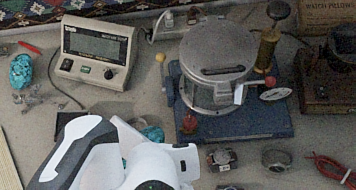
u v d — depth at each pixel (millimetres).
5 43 1343
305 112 1037
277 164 978
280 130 1019
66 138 690
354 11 1079
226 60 938
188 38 983
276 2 908
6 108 1238
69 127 718
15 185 1118
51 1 1225
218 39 964
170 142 1093
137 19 1279
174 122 1114
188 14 1172
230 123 1051
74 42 1190
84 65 1198
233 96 956
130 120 1127
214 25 984
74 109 1191
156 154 763
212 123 1060
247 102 1065
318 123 1037
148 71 1195
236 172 1027
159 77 1180
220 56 945
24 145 1175
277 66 1093
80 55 1203
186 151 793
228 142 1062
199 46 966
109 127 710
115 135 716
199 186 1030
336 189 966
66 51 1216
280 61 1127
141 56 1221
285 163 1013
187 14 1175
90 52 1184
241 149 1048
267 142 1043
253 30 1178
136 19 1280
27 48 1316
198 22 1193
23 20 1298
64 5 1240
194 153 796
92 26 1149
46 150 1154
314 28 1109
